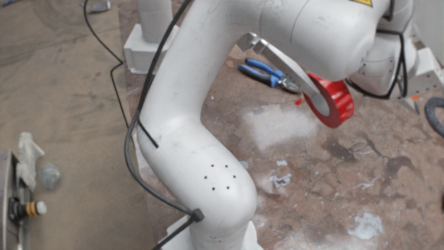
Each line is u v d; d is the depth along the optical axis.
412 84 0.479
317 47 0.233
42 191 1.496
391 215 0.574
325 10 0.225
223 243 0.370
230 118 0.717
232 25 0.302
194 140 0.337
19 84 1.974
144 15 0.682
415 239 0.537
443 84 0.458
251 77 0.790
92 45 2.209
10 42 2.295
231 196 0.303
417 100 0.771
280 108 0.737
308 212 0.584
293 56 0.263
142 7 0.665
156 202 0.593
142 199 1.503
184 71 0.328
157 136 0.344
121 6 1.003
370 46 0.239
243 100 0.749
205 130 0.360
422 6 0.891
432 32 0.884
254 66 0.817
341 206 0.590
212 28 0.306
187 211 0.309
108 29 2.327
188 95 0.349
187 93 0.346
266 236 0.556
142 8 0.668
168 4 0.682
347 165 0.647
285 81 0.765
